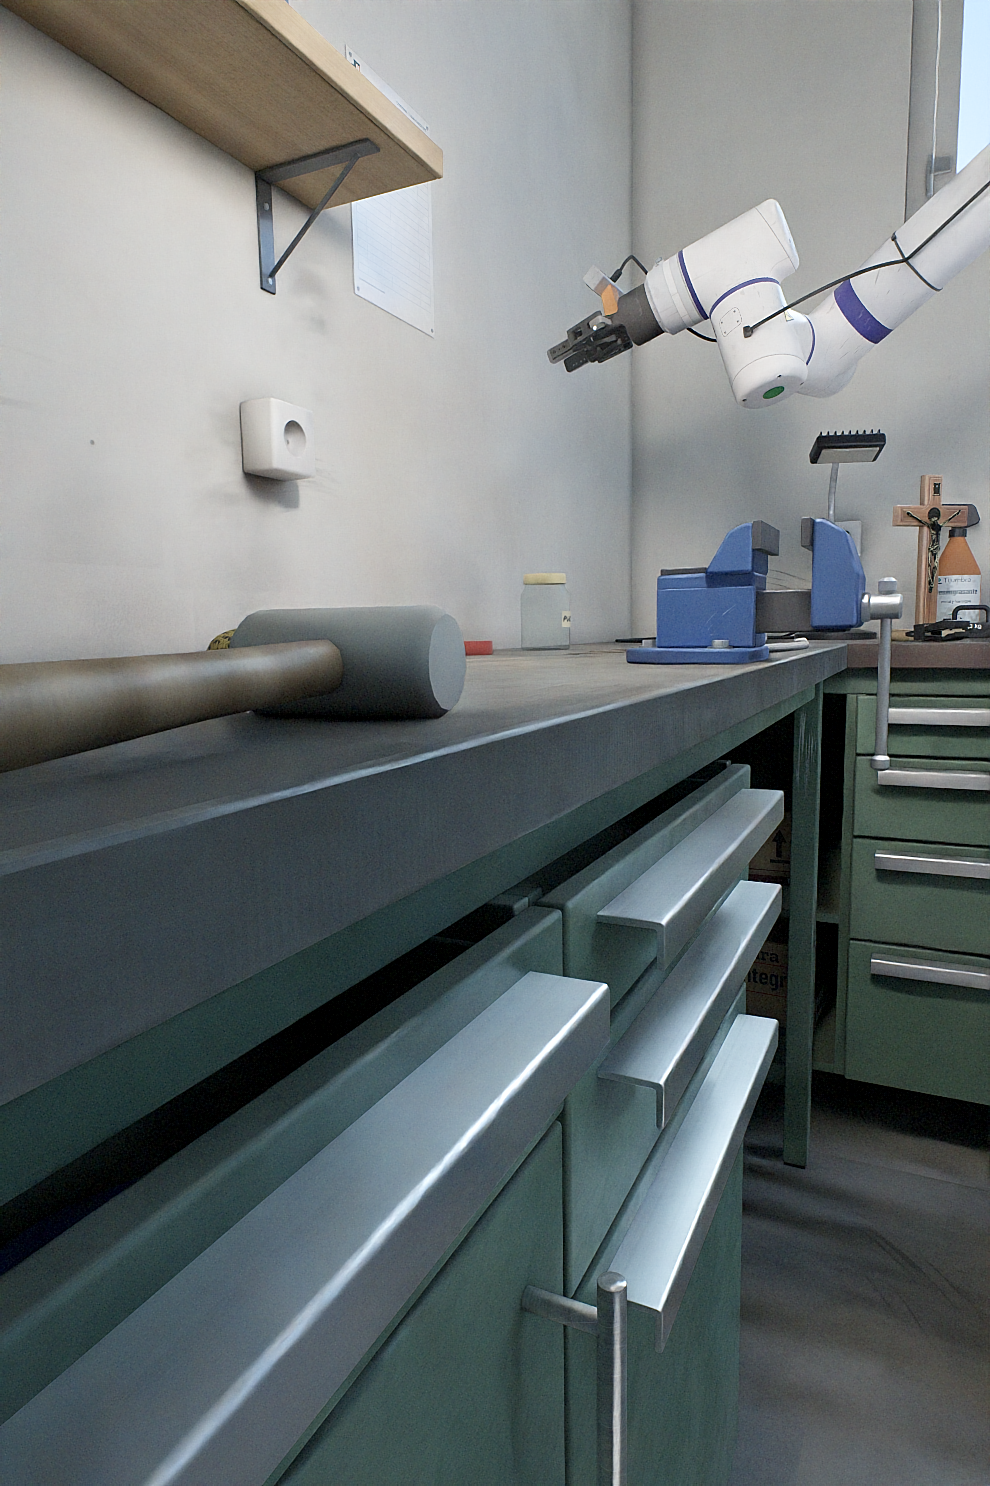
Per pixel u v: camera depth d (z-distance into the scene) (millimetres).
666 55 2101
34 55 760
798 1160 1561
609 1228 489
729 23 2035
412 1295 291
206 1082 397
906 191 1977
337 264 1145
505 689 527
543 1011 329
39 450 779
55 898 152
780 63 2000
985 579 1949
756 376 1213
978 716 1393
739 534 799
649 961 528
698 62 2073
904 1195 1485
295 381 1081
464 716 369
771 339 1207
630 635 2300
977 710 1394
